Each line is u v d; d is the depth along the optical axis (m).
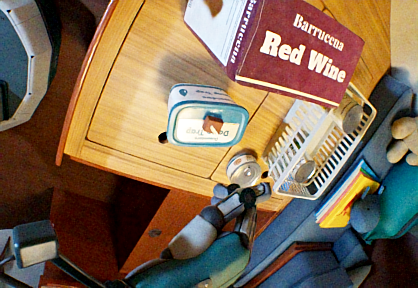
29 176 1.085
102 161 0.517
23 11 0.528
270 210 0.860
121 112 0.466
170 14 0.387
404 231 0.736
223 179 0.664
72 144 0.468
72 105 0.377
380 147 0.668
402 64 0.584
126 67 0.418
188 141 0.444
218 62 0.258
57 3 0.710
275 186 0.574
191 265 0.174
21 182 1.086
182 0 0.378
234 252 0.188
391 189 0.753
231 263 0.185
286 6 0.195
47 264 0.848
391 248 1.361
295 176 0.612
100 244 1.128
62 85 0.904
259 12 0.194
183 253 0.179
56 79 0.877
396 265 1.311
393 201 0.738
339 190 0.690
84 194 1.277
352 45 0.239
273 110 0.578
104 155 0.510
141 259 1.046
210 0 0.287
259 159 0.661
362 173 0.654
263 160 0.647
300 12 0.201
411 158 0.627
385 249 1.391
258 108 0.564
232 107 0.428
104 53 0.389
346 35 0.229
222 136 0.461
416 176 0.682
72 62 0.867
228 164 0.630
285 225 0.824
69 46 0.823
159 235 0.967
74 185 1.220
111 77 0.419
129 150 0.523
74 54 0.851
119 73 0.420
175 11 0.386
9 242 1.234
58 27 0.702
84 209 1.219
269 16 0.197
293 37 0.216
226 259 0.184
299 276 0.771
